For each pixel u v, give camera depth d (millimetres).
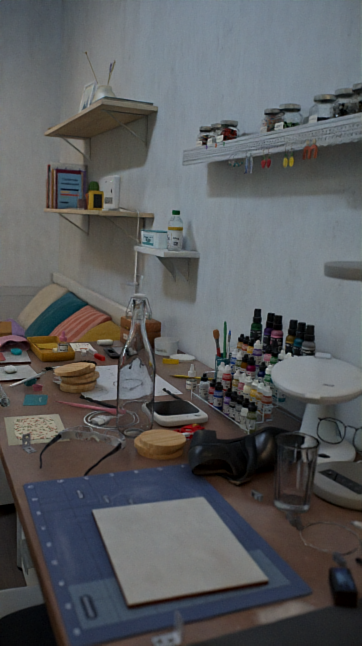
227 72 1848
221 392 1503
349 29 1322
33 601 1164
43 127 4024
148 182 2518
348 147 1336
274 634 714
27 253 4139
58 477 1111
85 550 870
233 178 1832
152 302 2514
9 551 2145
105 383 1738
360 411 1324
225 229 1890
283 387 1097
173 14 2223
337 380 1103
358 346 1324
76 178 3170
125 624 717
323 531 963
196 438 1171
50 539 894
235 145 1613
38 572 840
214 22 1919
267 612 757
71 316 3143
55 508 988
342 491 1054
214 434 1184
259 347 1524
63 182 3147
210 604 762
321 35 1414
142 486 1084
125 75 2757
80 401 1563
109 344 2257
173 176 2267
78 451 1236
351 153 1327
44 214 4136
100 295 3167
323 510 1034
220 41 1885
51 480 1090
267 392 1354
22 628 1095
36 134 4015
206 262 2023
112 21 2916
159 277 2431
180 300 2238
